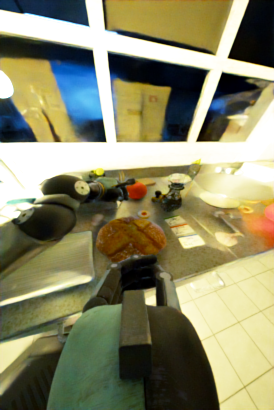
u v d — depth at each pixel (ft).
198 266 1.036
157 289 0.431
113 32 8.125
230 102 5.155
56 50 9.513
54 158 2.286
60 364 0.222
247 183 1.762
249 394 1.867
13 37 1.352
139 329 0.189
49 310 0.768
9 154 2.055
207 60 1.840
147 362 0.171
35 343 1.869
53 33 1.343
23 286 0.872
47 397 1.436
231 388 1.905
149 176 2.682
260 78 2.240
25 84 1.925
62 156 2.298
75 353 0.221
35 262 1.022
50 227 0.518
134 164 2.874
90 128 12.971
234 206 1.767
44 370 1.591
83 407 0.168
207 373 0.214
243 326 2.504
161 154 2.831
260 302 2.857
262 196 1.439
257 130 3.046
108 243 0.981
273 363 2.120
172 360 0.204
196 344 0.244
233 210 1.750
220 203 1.788
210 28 1.672
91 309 0.286
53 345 1.821
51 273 0.952
